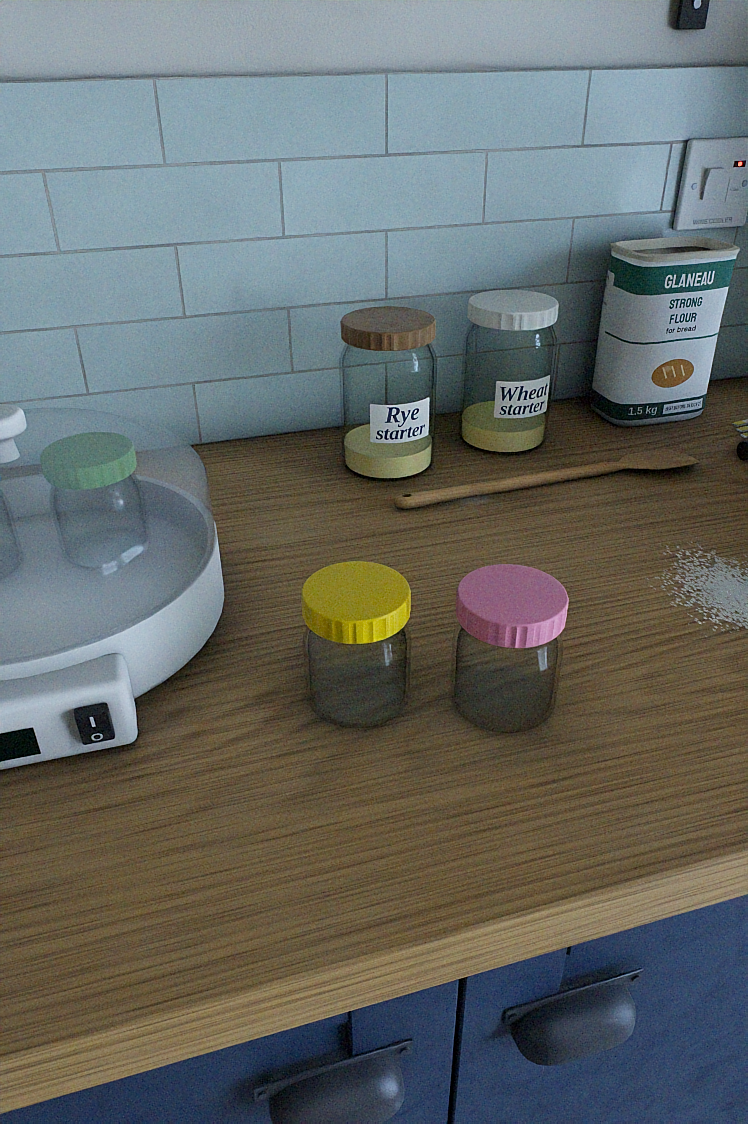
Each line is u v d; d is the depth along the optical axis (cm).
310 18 69.7
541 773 46.7
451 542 68.4
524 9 73.9
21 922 39.1
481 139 77.8
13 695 45.3
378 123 74.6
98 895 40.3
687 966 55.1
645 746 48.4
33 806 45.1
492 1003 49.1
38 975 36.9
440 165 78.0
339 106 73.0
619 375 85.6
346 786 46.1
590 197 83.7
